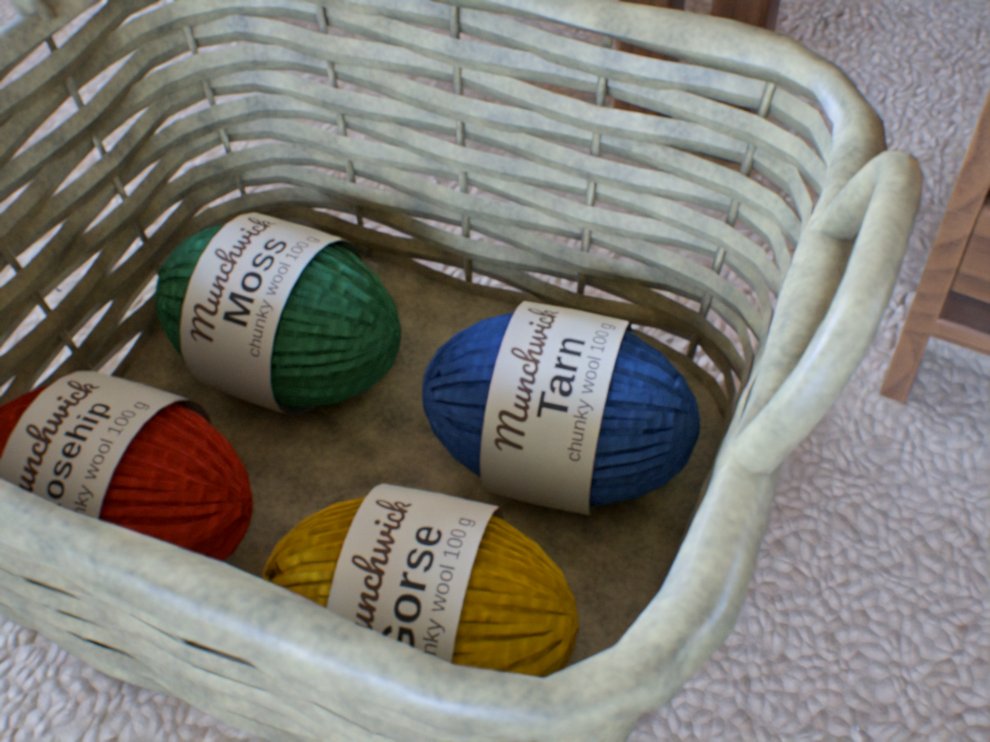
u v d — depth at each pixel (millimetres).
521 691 260
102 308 575
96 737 428
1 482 299
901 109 679
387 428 515
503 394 433
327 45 511
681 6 607
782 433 288
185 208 552
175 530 412
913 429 521
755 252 474
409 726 292
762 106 447
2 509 294
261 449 506
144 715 433
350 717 318
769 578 471
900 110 678
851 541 482
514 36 474
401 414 520
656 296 525
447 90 694
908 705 434
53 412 418
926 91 690
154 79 513
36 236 475
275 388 480
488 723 260
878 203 302
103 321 516
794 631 455
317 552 387
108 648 427
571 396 429
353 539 382
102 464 405
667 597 280
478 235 609
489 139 513
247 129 555
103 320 516
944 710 433
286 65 533
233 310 466
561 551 472
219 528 421
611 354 435
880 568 473
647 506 486
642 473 444
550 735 259
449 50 487
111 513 405
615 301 536
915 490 499
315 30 738
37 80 454
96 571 285
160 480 411
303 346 466
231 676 342
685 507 484
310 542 393
